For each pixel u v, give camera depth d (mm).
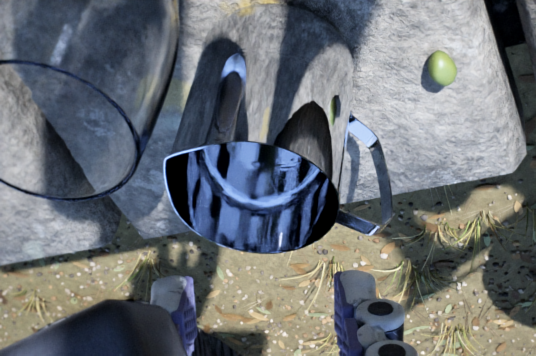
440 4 471
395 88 519
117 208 672
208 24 493
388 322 256
